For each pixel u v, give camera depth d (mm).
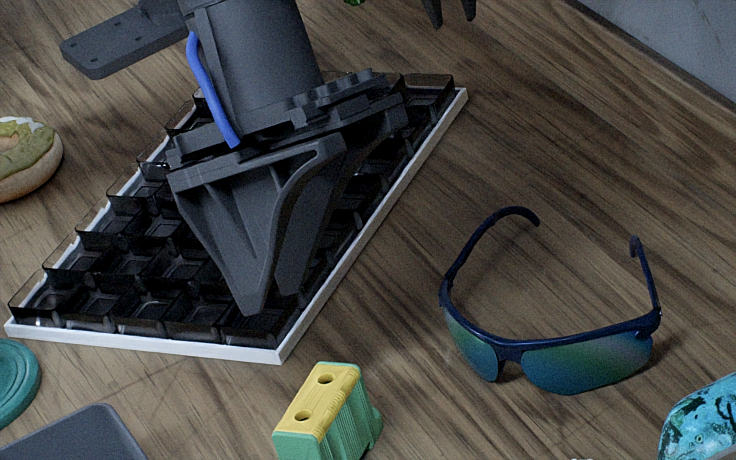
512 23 1381
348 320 1182
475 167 1292
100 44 1550
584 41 1276
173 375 1177
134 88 1497
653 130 1235
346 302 1198
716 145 1159
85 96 1505
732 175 1157
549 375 1065
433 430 1078
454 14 1477
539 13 1327
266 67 984
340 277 1217
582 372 1062
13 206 1390
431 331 1154
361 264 1229
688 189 1214
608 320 1123
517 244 1207
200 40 994
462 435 1069
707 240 1165
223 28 984
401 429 1085
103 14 1620
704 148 1176
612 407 1059
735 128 1126
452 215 1251
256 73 984
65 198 1382
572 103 1331
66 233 1343
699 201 1200
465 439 1066
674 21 1157
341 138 969
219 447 1109
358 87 990
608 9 1237
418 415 1092
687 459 932
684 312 1113
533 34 1353
